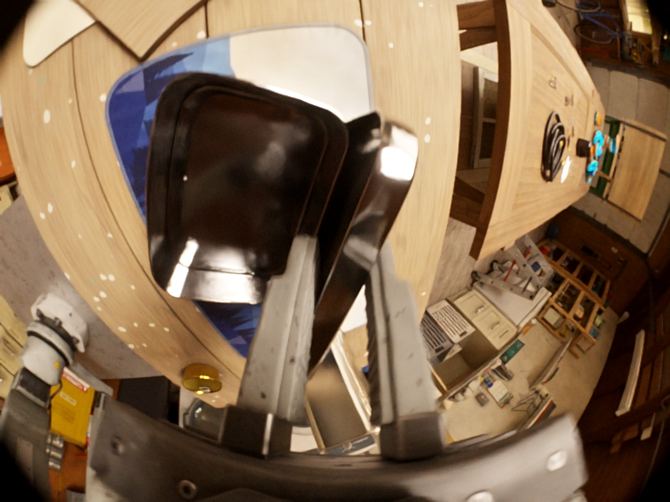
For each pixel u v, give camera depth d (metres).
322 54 0.120
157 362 0.215
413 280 0.313
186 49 0.081
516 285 1.625
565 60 0.247
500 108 0.305
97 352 0.285
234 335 0.236
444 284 1.996
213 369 0.255
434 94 0.168
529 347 1.873
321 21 0.104
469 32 0.479
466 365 1.946
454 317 1.947
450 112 0.185
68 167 0.074
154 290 0.167
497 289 2.103
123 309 0.158
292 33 0.103
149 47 0.064
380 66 0.140
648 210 0.883
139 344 0.188
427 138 0.194
